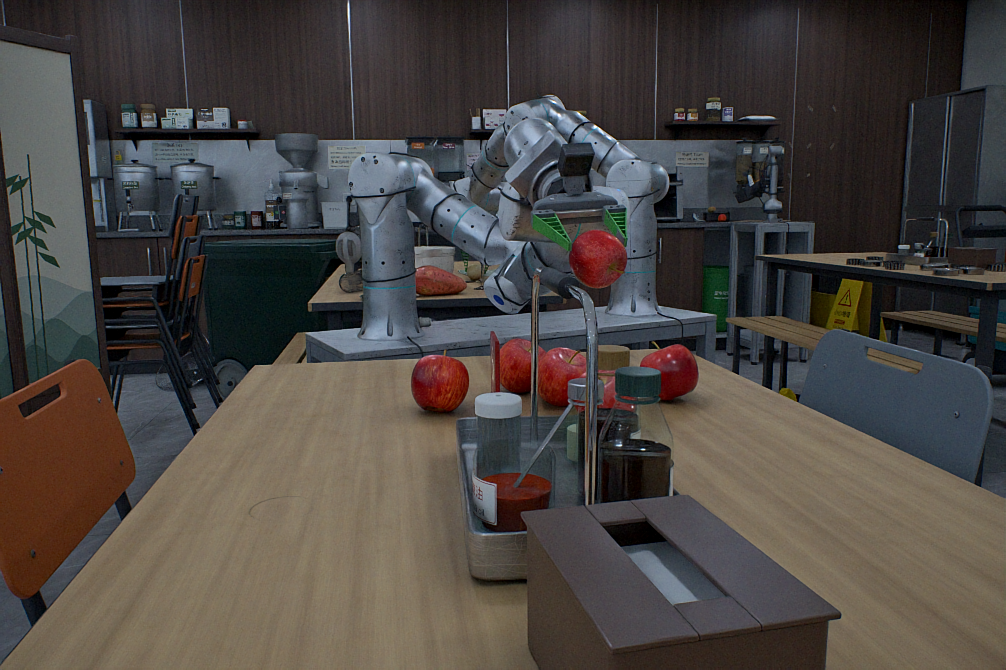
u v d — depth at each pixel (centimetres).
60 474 84.4
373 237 171.4
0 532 70.2
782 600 32.7
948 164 547.8
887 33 573.0
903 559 53.8
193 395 421.6
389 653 43.2
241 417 93.7
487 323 198.4
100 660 42.8
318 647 43.9
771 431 85.0
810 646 31.8
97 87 499.0
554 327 190.2
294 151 484.2
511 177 111.1
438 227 173.2
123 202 470.8
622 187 203.8
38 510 77.8
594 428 49.9
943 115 547.5
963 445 86.2
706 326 207.8
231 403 100.7
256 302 379.5
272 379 115.0
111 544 57.9
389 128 530.6
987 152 513.9
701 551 37.4
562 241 98.7
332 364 125.7
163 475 73.2
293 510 64.2
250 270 376.4
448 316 224.7
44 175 278.1
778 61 564.0
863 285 522.7
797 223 472.6
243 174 520.4
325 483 70.5
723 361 496.0
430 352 168.9
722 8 551.5
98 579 52.4
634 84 550.9
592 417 49.7
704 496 66.1
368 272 173.6
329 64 518.1
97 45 495.0
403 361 127.5
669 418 90.8
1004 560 53.4
